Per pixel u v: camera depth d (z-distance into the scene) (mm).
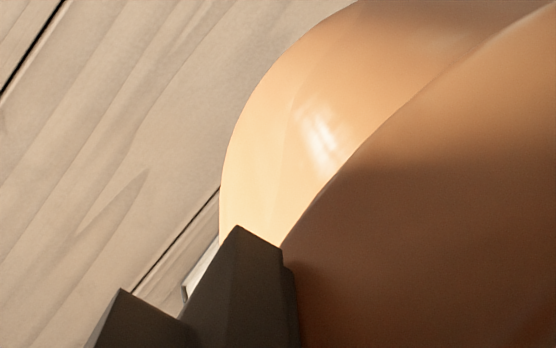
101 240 586
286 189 132
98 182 554
